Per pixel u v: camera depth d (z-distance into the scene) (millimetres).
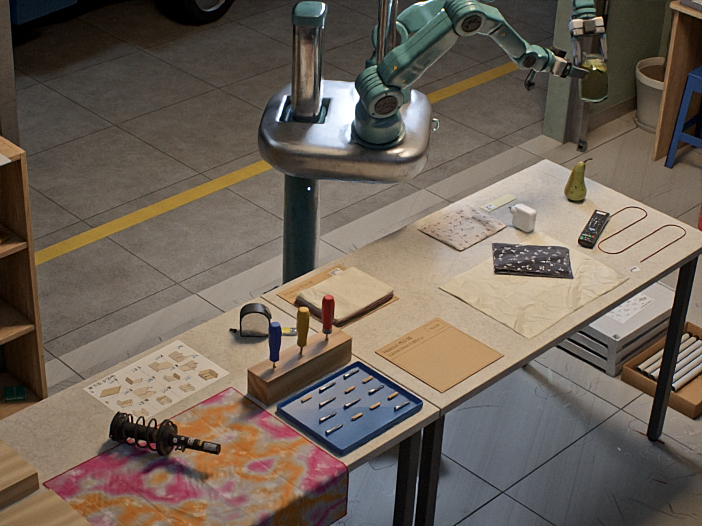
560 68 3876
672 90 5884
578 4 4017
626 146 6144
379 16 3828
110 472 2986
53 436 3082
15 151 3735
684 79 5923
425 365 3372
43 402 3186
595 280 3740
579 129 6026
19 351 4172
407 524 3413
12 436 3075
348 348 3352
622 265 3814
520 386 4586
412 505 3391
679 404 4480
